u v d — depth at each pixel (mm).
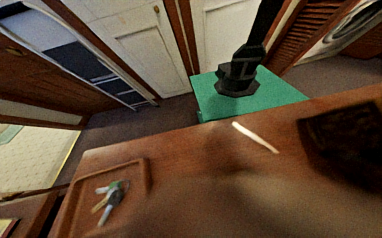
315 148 128
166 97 1383
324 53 1353
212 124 178
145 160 148
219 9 589
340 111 102
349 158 90
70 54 610
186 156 152
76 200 135
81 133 1296
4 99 855
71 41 583
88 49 639
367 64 1106
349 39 1225
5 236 146
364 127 82
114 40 621
